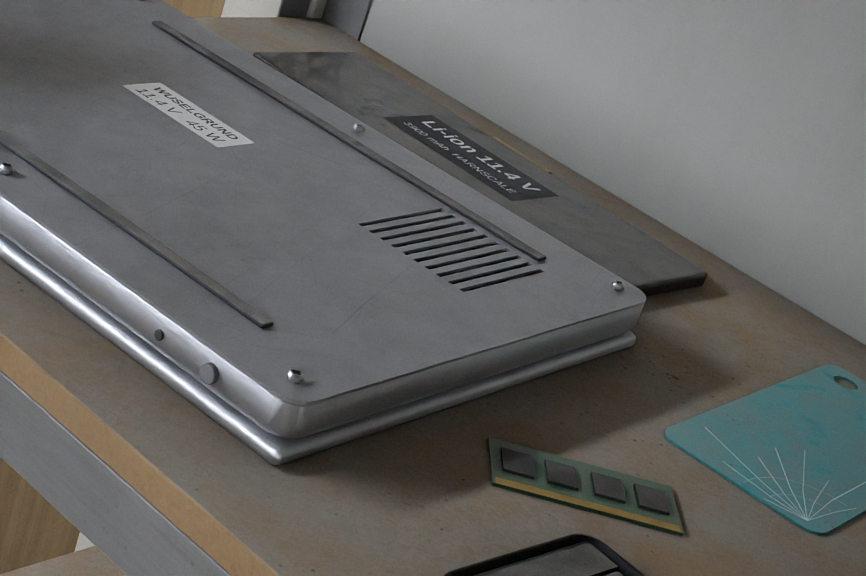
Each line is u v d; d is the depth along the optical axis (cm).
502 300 65.1
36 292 59.4
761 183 82.4
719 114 83.4
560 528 56.1
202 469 52.6
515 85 91.2
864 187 79.0
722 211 83.9
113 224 60.4
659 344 72.1
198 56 79.2
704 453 64.0
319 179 70.3
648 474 61.4
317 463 55.0
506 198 79.8
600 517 57.5
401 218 72.3
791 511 62.0
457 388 61.3
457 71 93.6
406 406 58.9
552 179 84.2
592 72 87.9
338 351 57.1
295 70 86.8
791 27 80.4
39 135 65.4
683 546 57.6
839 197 79.8
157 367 56.4
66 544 277.4
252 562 49.5
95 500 53.9
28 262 59.8
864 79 78.4
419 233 68.4
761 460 65.0
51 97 69.2
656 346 71.8
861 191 79.1
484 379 62.6
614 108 87.3
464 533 54.0
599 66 87.6
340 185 70.4
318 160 72.2
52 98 69.1
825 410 71.1
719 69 83.1
